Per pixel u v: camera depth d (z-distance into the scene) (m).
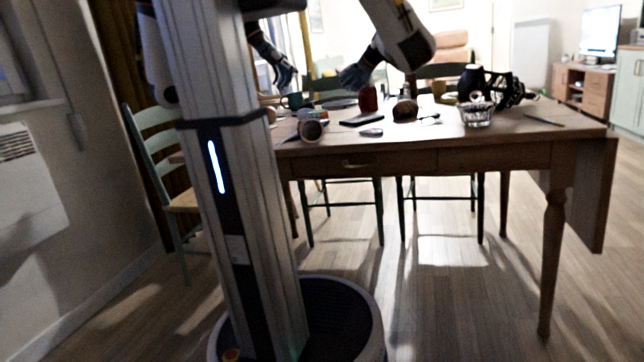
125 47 1.733
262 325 0.886
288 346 0.886
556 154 1.001
